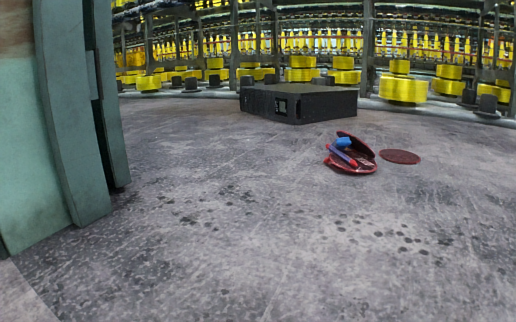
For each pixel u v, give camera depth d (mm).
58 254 337
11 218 316
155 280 309
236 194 533
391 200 489
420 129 1044
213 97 1984
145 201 504
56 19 307
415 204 469
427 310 245
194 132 1014
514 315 206
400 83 1299
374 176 599
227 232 412
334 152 669
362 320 247
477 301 240
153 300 278
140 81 2193
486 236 351
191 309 269
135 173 639
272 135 948
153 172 644
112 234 397
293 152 770
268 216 454
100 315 248
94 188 423
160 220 441
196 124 1147
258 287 303
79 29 345
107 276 307
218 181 592
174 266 335
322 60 4712
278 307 273
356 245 370
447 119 1284
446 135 957
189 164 693
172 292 292
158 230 413
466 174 589
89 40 433
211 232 411
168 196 525
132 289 291
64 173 370
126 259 343
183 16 2839
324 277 314
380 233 393
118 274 313
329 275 317
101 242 375
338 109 1202
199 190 550
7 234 310
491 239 342
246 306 275
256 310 270
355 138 640
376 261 333
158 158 742
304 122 1103
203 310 269
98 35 424
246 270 331
